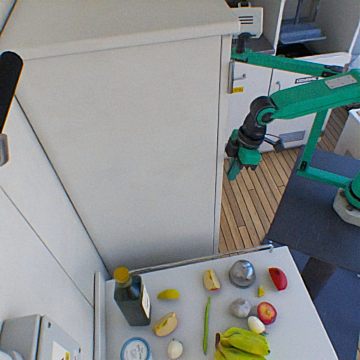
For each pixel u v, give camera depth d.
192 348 0.867
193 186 0.881
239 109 2.201
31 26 0.579
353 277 1.907
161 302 0.954
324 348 0.852
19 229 0.518
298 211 1.184
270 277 0.991
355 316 1.759
